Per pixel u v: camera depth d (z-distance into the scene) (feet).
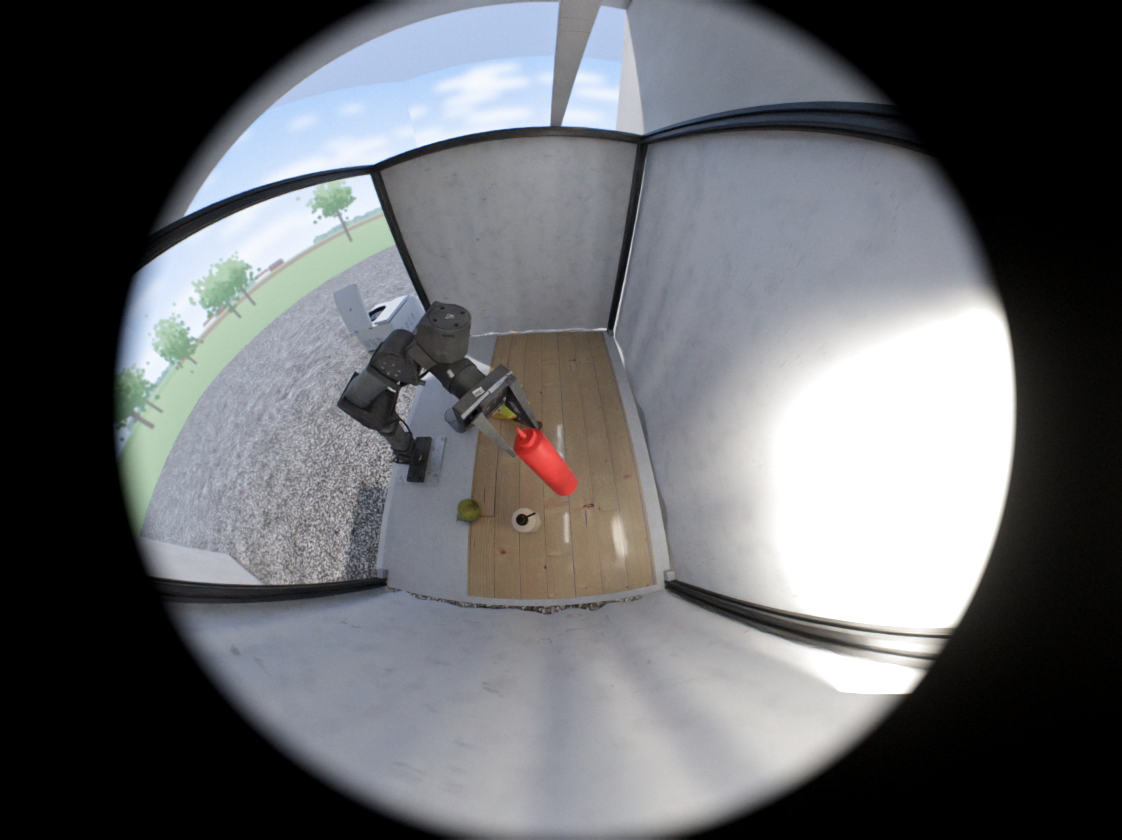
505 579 1.690
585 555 1.848
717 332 1.245
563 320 3.578
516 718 0.335
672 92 0.827
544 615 1.484
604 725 0.289
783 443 0.788
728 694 0.281
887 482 0.261
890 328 0.247
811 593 0.434
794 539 0.620
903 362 0.221
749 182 0.621
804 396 0.659
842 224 0.287
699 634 0.756
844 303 0.400
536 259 2.629
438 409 2.769
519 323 3.539
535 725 0.312
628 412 2.787
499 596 1.589
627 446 2.516
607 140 1.338
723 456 1.251
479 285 2.887
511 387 0.986
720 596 0.958
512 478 2.284
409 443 1.879
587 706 0.394
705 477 1.452
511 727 0.287
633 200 1.856
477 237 2.233
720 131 0.538
